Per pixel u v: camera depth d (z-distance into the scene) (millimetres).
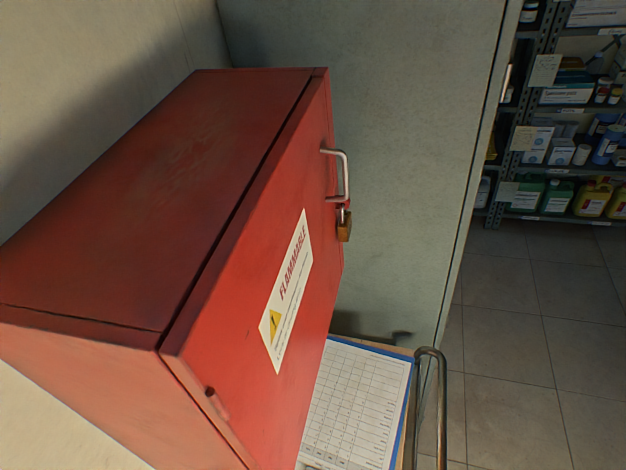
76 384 335
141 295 268
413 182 749
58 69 364
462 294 2191
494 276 2255
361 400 824
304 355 545
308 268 520
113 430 440
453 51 567
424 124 659
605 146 2034
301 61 634
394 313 1071
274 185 366
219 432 339
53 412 395
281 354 436
